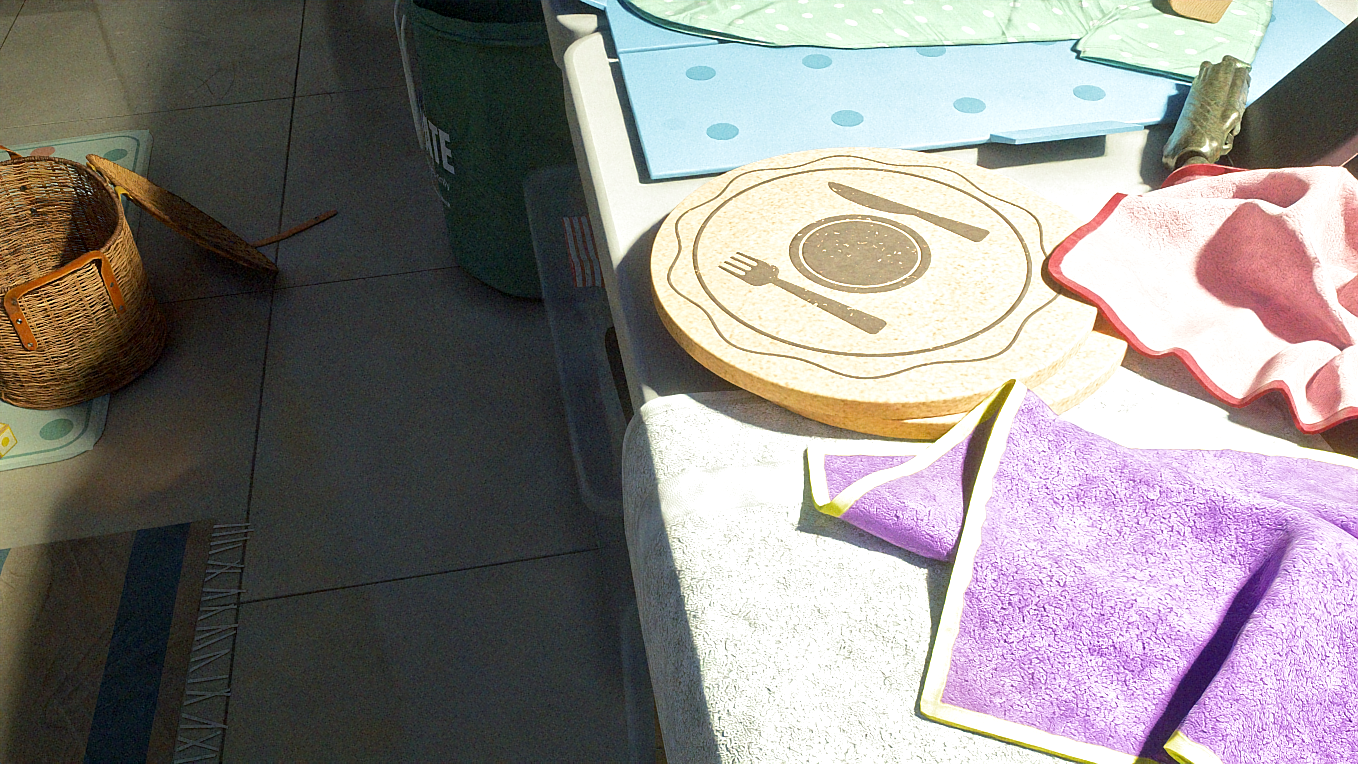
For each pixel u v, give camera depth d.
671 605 0.440
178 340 1.739
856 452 0.477
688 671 0.418
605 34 0.767
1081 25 0.738
